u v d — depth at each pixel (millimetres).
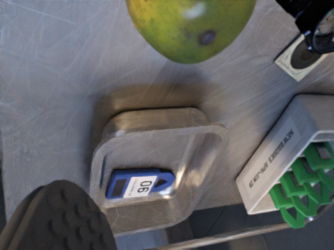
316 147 384
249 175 440
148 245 641
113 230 394
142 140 338
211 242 468
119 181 361
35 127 287
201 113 322
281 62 322
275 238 753
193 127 292
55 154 320
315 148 385
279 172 392
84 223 73
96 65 261
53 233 63
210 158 346
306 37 234
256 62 315
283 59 320
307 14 222
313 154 378
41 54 240
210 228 1015
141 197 416
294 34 304
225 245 941
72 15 226
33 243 58
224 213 942
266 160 411
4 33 220
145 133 278
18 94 258
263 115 381
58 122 291
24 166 318
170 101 316
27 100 265
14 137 288
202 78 308
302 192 412
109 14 234
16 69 242
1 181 1453
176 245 447
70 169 343
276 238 750
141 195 397
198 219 1083
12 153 301
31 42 231
